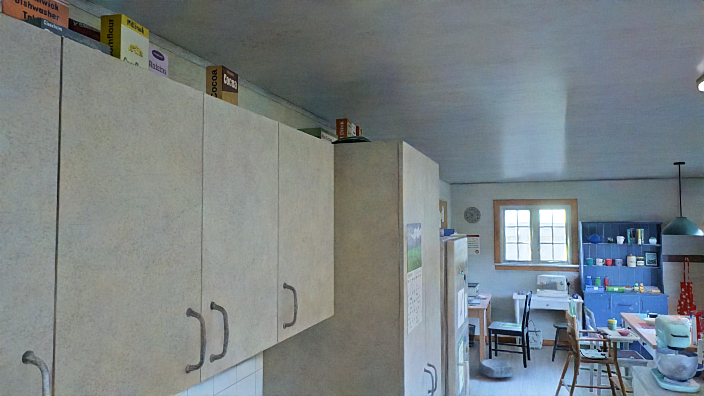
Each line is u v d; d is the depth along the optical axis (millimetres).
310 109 2581
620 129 3184
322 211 1952
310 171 1848
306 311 1792
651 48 1673
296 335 2102
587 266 7023
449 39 1584
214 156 1272
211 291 1250
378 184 2017
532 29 1502
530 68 1891
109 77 952
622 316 5699
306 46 1644
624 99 2385
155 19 1419
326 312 1972
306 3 1317
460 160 4831
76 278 874
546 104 2484
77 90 883
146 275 1036
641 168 5647
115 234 959
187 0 1297
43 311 812
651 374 3011
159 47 1577
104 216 934
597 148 4038
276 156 1594
